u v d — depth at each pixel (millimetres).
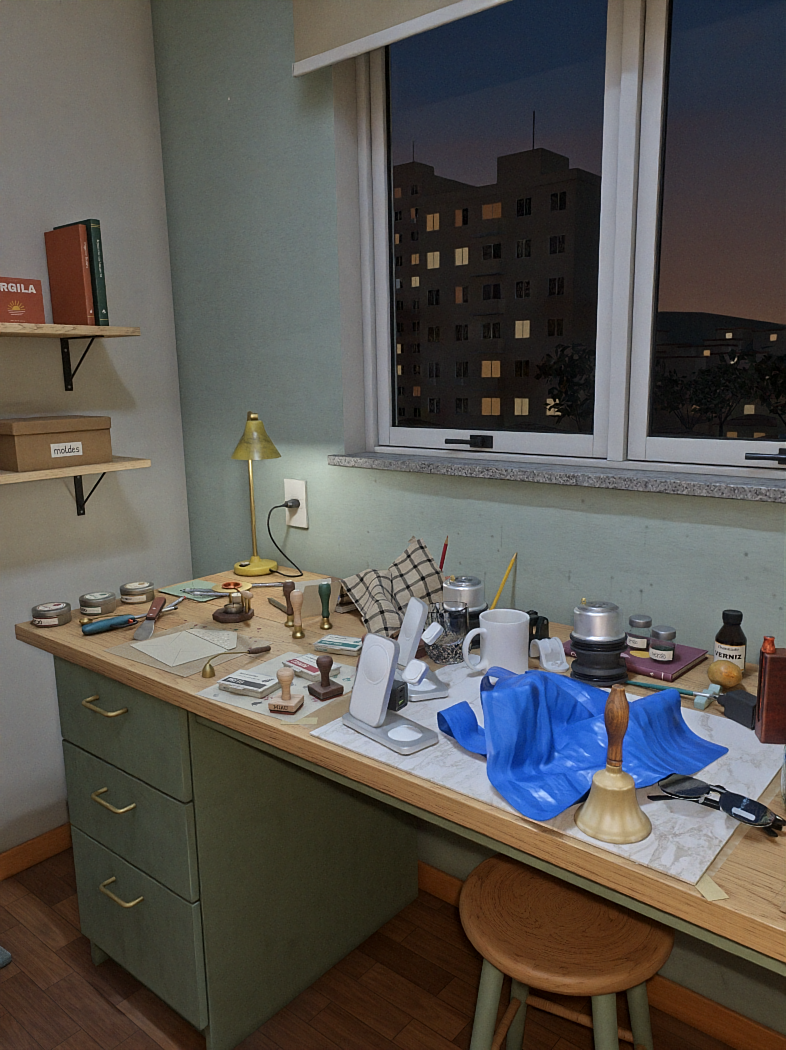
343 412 1897
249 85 1921
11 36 1850
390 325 1892
